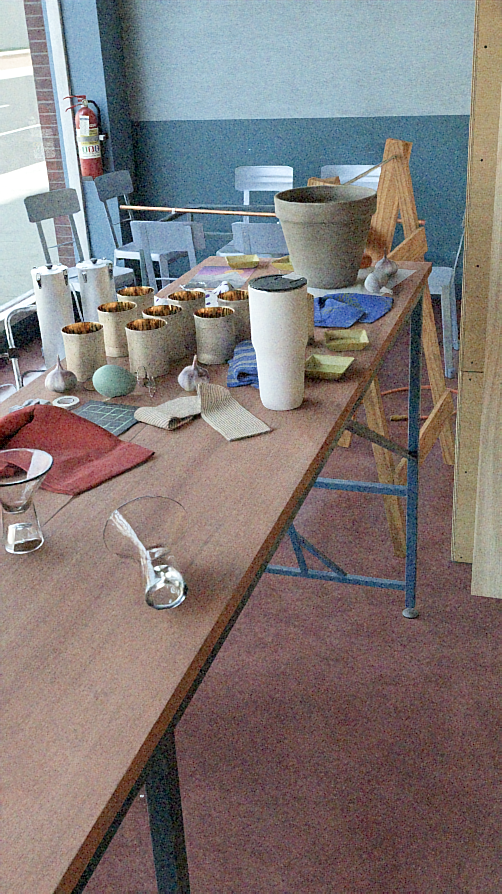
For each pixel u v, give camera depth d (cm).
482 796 226.2
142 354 182.3
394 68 548.4
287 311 157.2
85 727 95.1
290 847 215.4
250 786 232.6
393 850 213.2
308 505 360.2
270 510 133.7
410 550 282.4
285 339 159.1
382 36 543.5
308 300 192.8
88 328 187.4
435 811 222.7
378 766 236.5
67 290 413.2
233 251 544.1
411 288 231.3
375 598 302.3
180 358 193.7
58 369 178.2
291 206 224.4
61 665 104.3
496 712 252.0
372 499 362.0
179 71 586.6
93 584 118.7
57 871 79.4
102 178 557.6
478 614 291.9
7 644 108.3
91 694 99.6
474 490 306.0
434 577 311.5
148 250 438.9
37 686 101.3
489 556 294.9
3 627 111.4
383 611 295.7
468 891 202.7
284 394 164.1
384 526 343.1
